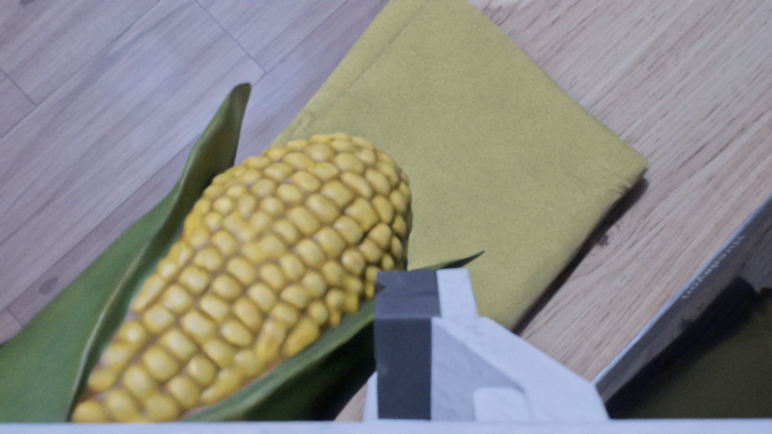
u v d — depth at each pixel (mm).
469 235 419
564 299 438
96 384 92
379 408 95
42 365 94
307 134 410
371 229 114
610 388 349
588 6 461
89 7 968
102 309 96
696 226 449
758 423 56
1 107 946
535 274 415
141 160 949
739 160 455
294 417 102
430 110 426
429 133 424
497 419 67
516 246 418
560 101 428
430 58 427
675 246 446
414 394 94
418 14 428
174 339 95
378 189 117
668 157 453
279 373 99
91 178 943
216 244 103
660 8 464
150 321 96
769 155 457
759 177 455
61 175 941
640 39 460
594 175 423
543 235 419
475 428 56
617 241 444
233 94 125
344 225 110
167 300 98
